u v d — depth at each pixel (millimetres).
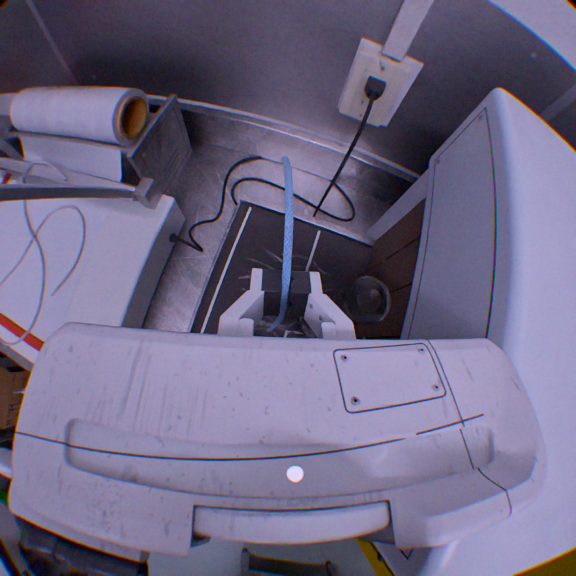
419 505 55
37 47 283
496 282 137
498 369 90
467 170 195
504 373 89
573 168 151
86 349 82
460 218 194
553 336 115
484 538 90
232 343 92
